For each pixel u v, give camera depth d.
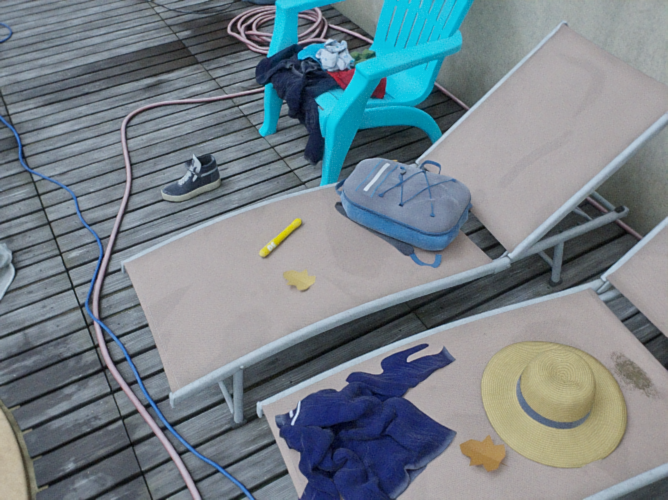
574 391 1.433
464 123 2.218
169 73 3.333
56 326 2.147
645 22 2.084
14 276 2.313
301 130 2.944
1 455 1.782
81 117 3.064
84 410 1.913
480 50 2.853
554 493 1.367
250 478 1.753
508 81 2.184
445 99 3.111
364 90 2.271
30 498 1.721
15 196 2.637
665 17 2.016
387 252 1.928
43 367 2.034
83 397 1.946
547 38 2.160
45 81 3.297
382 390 1.542
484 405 1.513
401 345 1.645
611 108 1.940
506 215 1.995
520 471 1.408
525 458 1.430
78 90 3.228
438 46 2.366
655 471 1.414
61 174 2.736
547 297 1.796
